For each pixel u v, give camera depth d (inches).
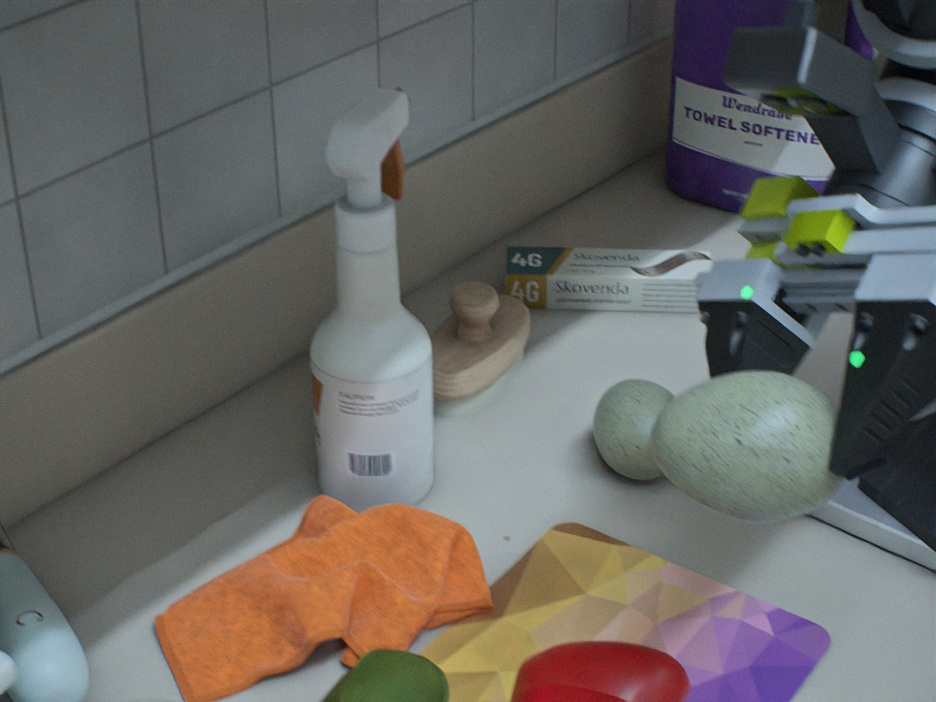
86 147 35.66
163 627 34.36
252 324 41.69
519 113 47.54
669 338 44.36
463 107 45.89
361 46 41.54
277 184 41.08
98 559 36.66
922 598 35.19
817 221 24.52
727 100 48.43
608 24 50.02
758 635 34.16
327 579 33.80
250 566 34.85
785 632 34.22
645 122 53.08
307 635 33.03
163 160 37.66
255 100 39.29
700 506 38.11
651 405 37.67
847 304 24.70
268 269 41.37
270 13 38.53
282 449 40.20
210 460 39.84
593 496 38.49
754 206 26.96
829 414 23.61
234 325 41.16
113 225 37.21
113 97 35.71
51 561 36.59
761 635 34.15
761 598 35.33
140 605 35.33
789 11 23.76
